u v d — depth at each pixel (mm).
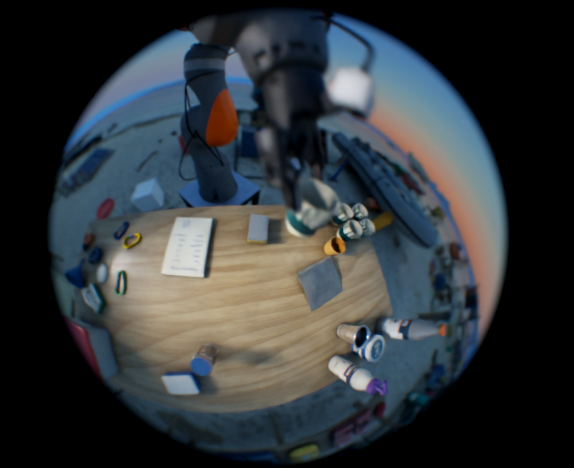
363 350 250
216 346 237
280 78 61
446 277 2440
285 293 351
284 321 312
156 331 199
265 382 212
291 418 429
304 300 353
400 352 897
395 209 1434
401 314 1201
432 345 960
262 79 71
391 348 926
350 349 298
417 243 1288
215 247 360
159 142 1603
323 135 146
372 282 445
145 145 1506
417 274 1719
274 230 441
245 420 361
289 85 64
